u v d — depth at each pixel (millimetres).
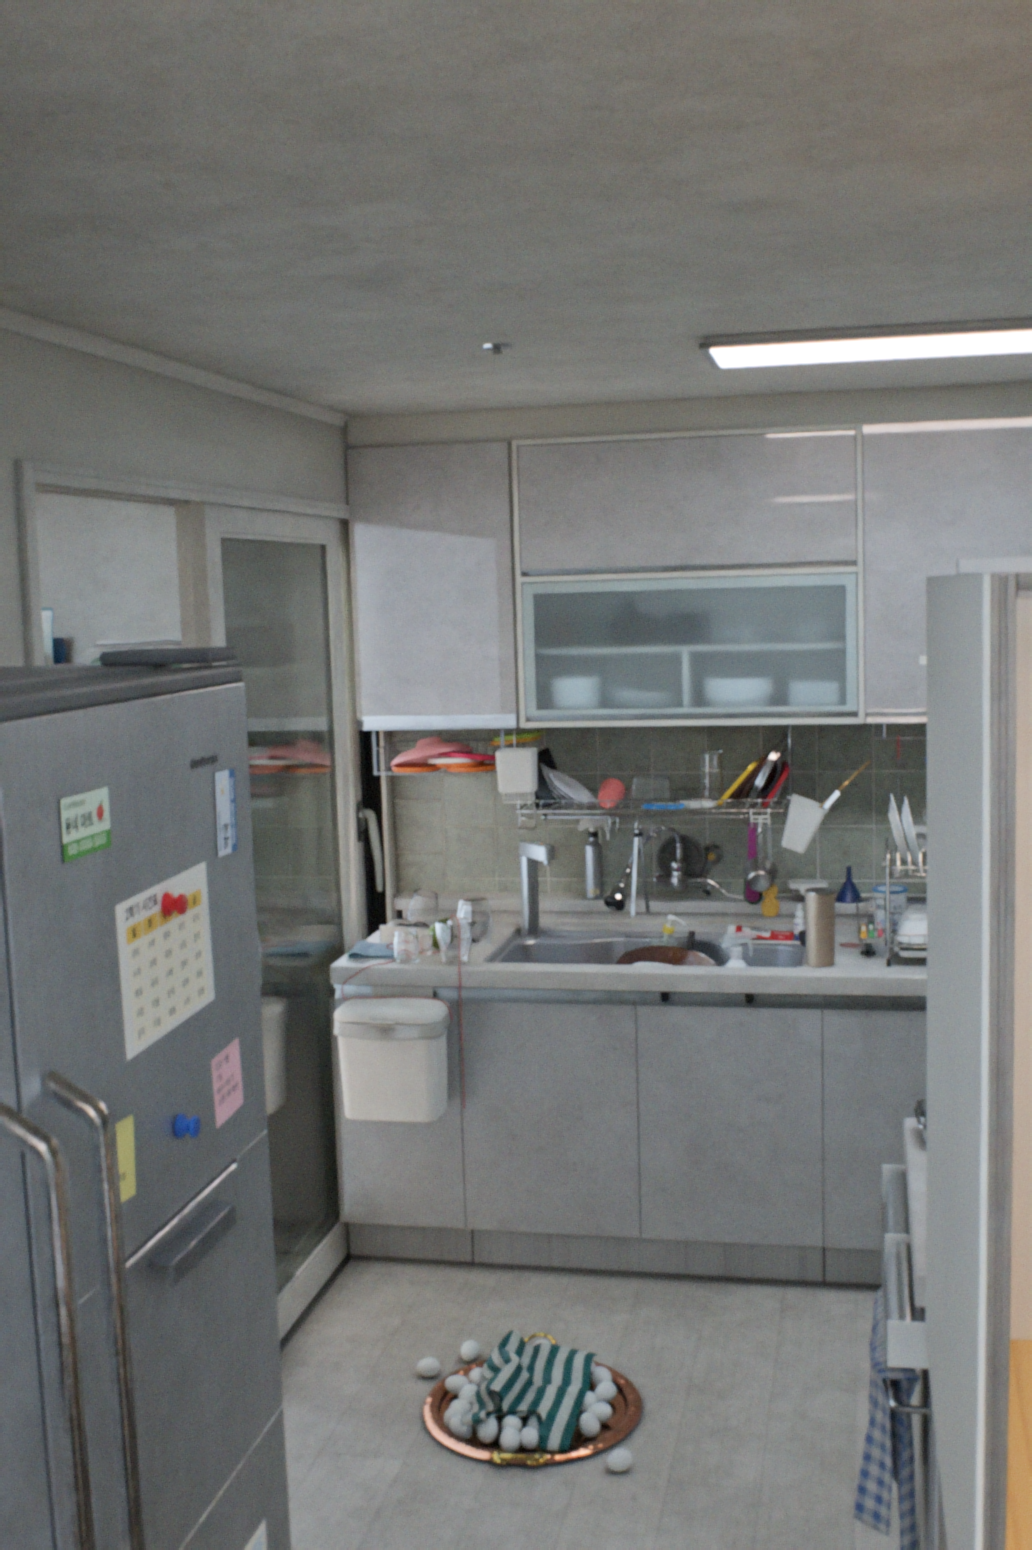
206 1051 1681
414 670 4570
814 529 4294
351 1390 3744
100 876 1449
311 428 4263
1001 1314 1340
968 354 3435
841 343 3245
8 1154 1287
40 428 2846
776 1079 4130
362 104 1637
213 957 1701
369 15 1382
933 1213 2032
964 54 1528
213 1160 1696
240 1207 1768
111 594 5100
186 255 2331
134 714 1520
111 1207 1343
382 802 4884
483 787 4921
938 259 2527
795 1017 4101
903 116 1733
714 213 2174
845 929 4577
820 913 4116
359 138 1760
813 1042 4099
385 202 2056
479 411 4474
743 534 4334
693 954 4529
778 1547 3067
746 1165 4173
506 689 4521
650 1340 3950
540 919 4833
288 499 4043
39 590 2810
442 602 4530
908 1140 2836
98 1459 1430
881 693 4308
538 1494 3282
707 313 2983
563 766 4861
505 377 3801
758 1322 4027
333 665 4451
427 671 4562
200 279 2511
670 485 4359
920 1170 2689
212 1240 1618
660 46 1486
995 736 1285
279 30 1411
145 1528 1514
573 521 4426
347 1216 4426
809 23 1433
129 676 1579
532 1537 3129
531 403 4351
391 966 4301
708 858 4752
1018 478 4170
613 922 4777
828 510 4280
